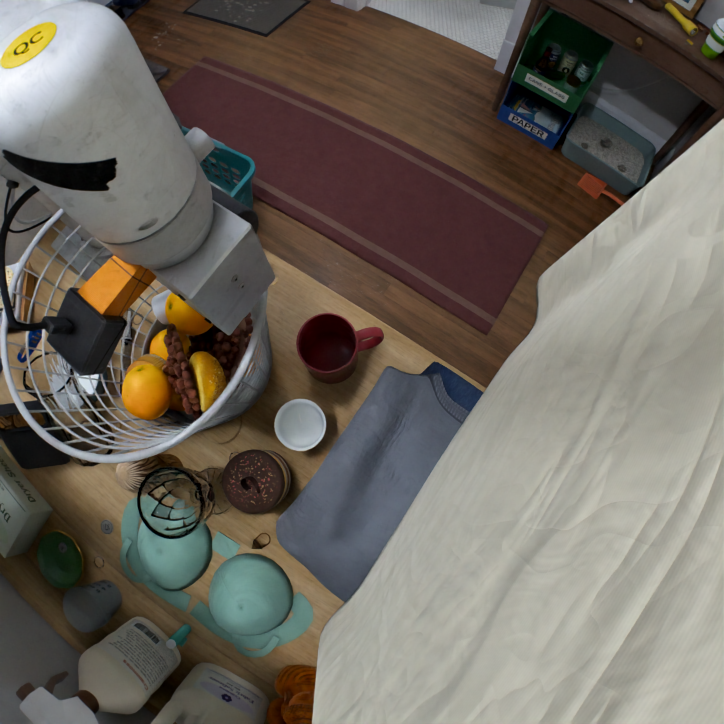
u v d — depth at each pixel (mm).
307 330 583
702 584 59
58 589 553
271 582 547
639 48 1132
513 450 217
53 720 289
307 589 572
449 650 133
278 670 542
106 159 147
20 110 108
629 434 119
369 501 540
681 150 1364
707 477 75
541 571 117
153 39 1977
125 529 577
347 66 1894
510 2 1998
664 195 206
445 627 150
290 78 1875
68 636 480
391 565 307
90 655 407
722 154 150
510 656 100
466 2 2047
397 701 139
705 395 92
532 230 1684
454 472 304
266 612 525
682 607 60
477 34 1974
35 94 108
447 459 354
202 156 232
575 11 1161
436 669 131
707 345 102
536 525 140
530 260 1661
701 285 119
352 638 267
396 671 162
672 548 73
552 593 104
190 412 488
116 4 2043
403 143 1773
